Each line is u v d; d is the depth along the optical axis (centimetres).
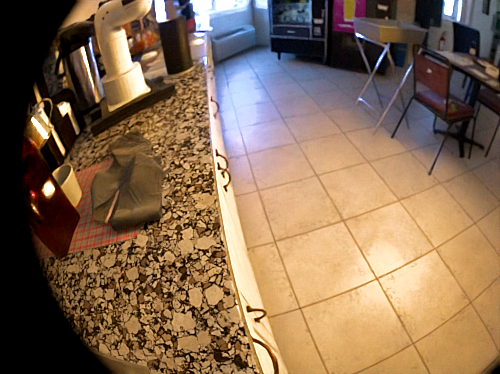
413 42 158.5
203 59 84.5
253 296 64.4
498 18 336.3
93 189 30.8
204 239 27.3
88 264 22.4
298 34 313.3
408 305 98.5
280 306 102.6
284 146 193.0
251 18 416.8
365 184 160.9
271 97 259.5
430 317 91.6
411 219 137.7
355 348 85.3
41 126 22.0
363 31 161.2
